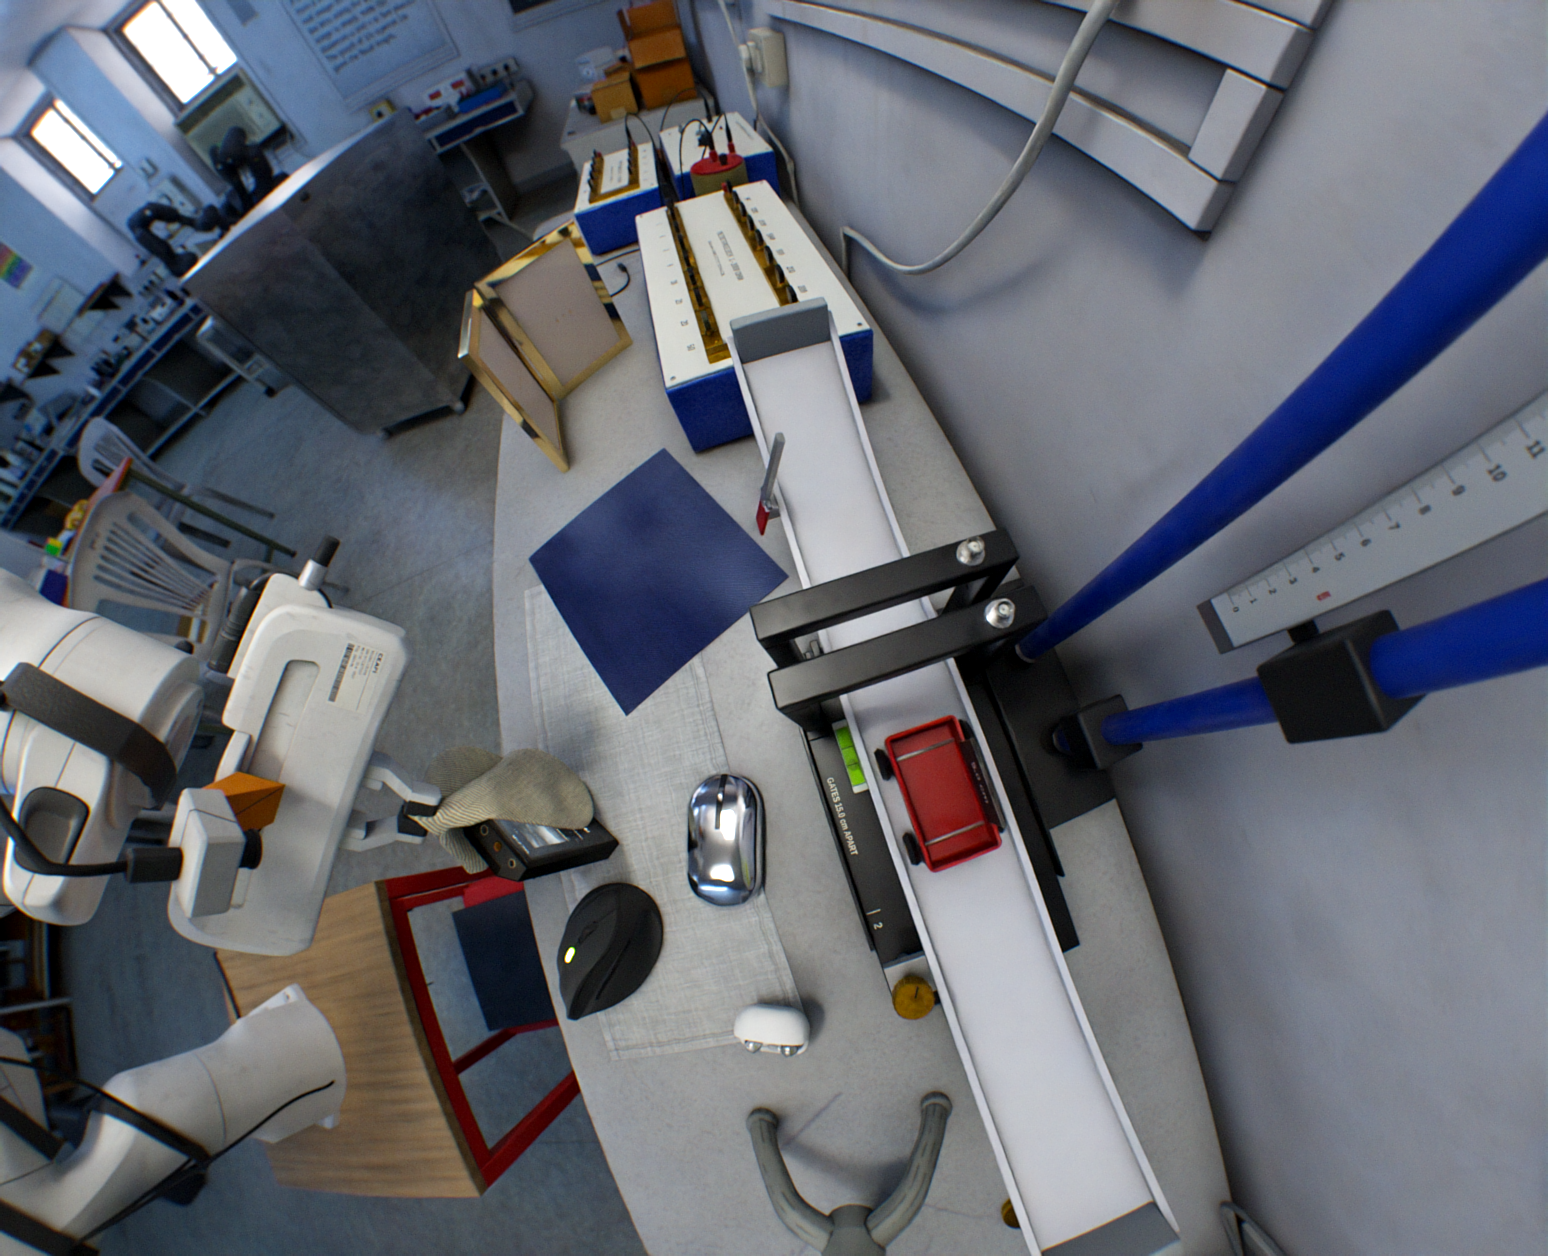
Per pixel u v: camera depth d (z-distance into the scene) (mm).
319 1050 270
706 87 1096
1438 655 67
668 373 369
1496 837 75
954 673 292
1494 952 69
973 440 421
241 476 1675
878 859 306
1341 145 69
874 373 482
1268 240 109
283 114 1185
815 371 317
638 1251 608
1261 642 176
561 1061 803
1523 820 67
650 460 456
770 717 362
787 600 222
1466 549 63
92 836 63
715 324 376
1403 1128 85
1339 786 142
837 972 294
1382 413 96
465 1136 278
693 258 424
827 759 332
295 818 146
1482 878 78
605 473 457
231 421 1941
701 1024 281
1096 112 134
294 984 311
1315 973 153
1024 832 305
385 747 1096
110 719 76
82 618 77
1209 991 245
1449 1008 81
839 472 335
